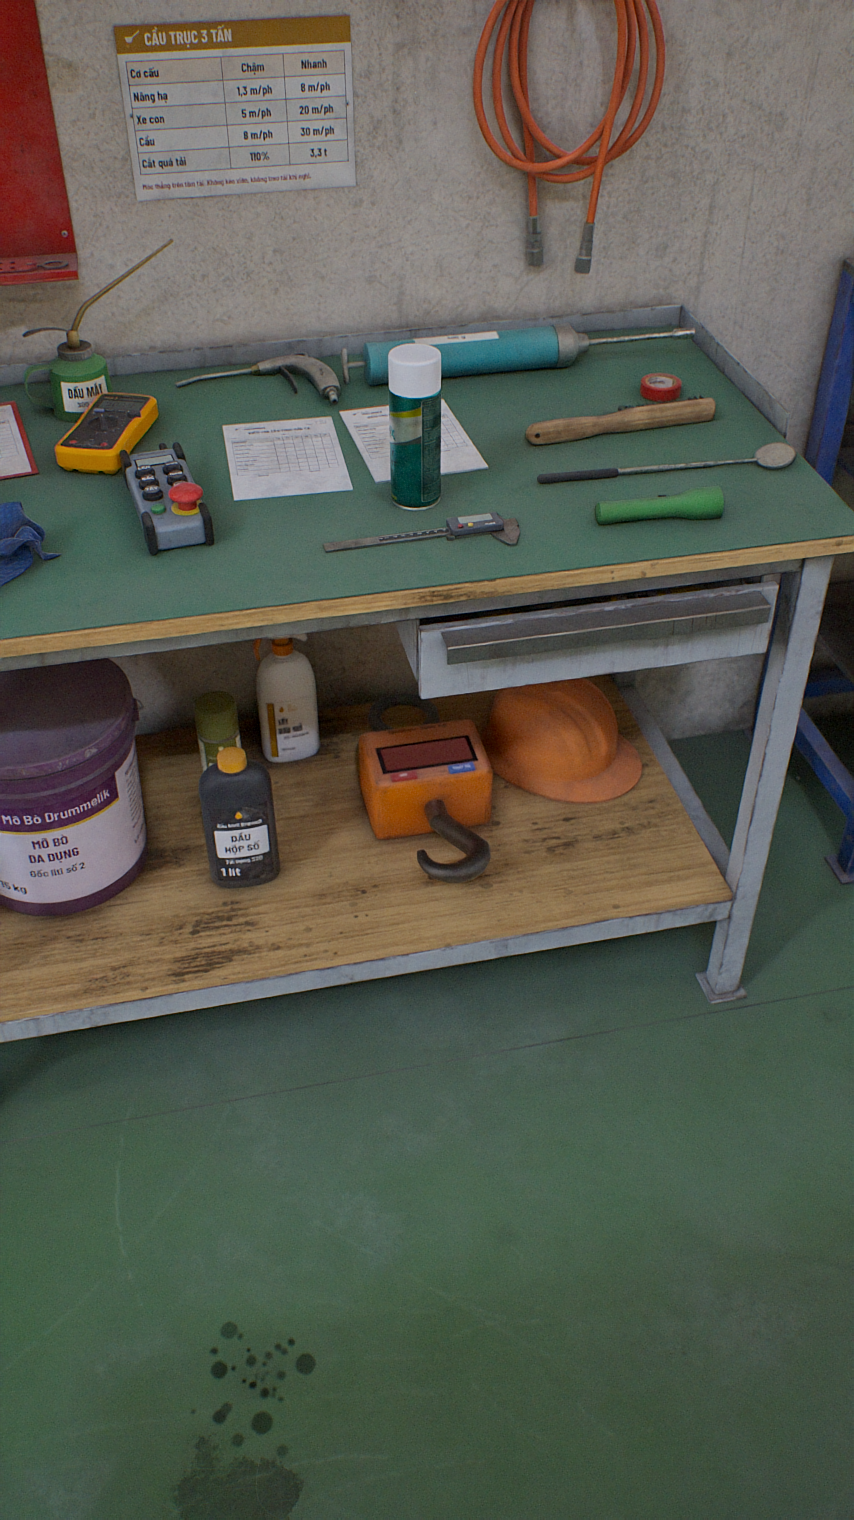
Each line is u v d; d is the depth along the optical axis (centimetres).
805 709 269.2
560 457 174.1
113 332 191.5
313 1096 201.3
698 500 159.3
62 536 158.9
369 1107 199.7
